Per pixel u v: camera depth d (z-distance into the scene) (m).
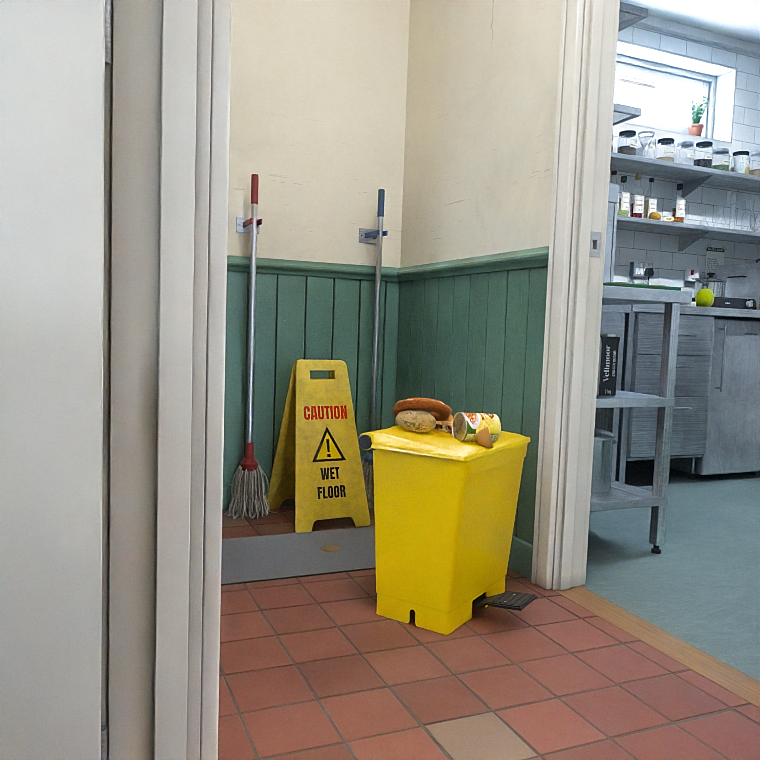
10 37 0.644
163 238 0.750
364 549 2.370
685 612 1.941
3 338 0.662
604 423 3.598
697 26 4.148
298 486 2.570
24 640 0.692
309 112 2.840
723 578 2.228
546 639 1.743
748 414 3.766
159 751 0.795
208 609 0.819
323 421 2.660
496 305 2.357
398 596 1.812
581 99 1.969
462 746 1.281
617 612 1.924
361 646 1.668
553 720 1.380
